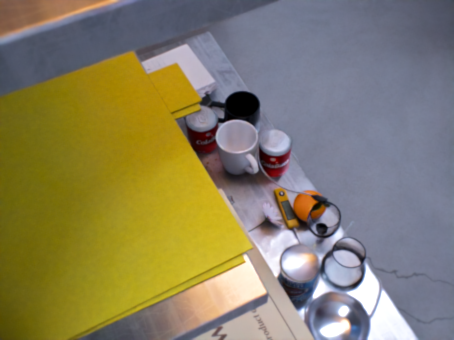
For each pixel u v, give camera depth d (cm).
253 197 115.2
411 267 198.1
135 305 44.3
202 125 114.6
